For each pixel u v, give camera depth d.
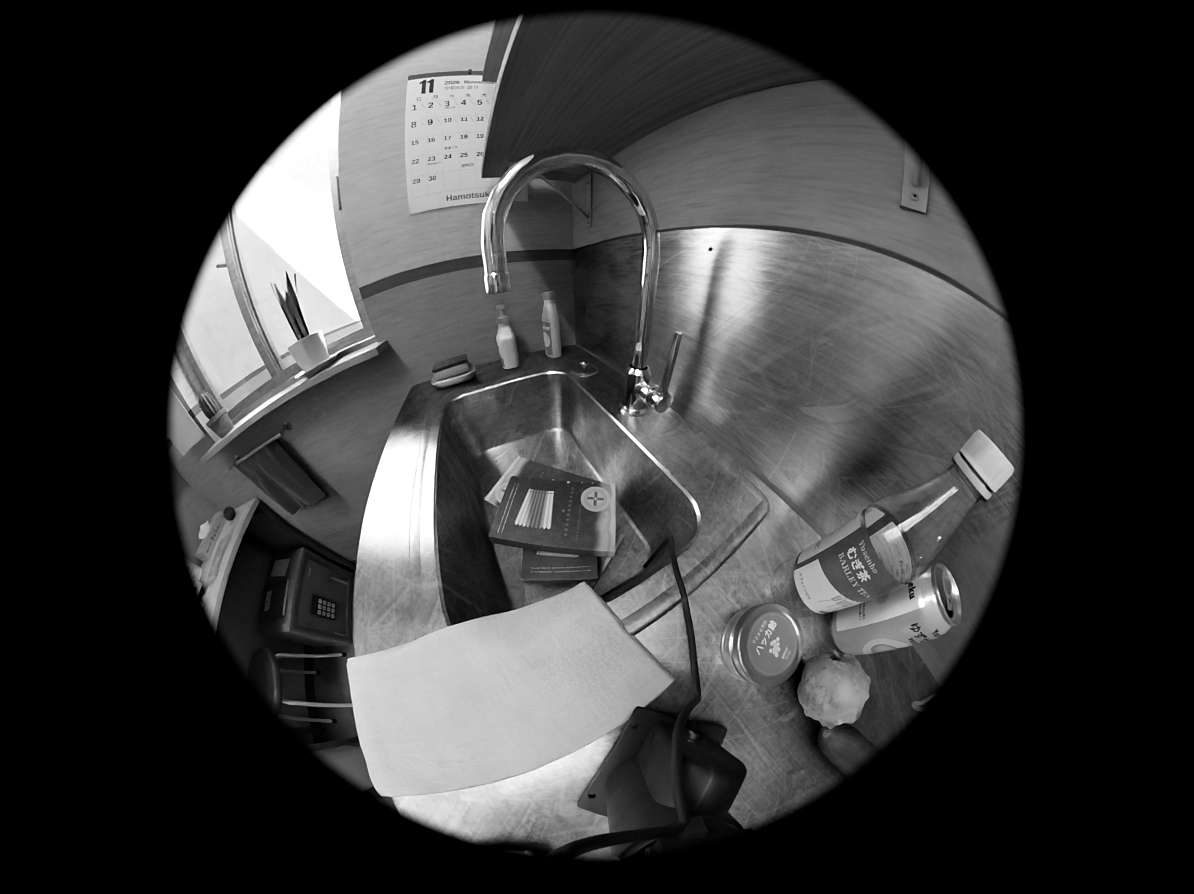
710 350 0.270
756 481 0.246
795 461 0.199
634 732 0.062
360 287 0.262
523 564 0.262
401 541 0.170
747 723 0.052
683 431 0.322
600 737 0.062
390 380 0.437
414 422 0.342
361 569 0.131
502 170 0.227
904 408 0.074
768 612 0.106
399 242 0.258
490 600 0.217
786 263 0.131
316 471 0.382
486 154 0.162
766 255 0.144
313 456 0.359
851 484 0.135
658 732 0.056
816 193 0.062
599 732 0.065
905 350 0.062
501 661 0.102
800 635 0.082
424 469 0.251
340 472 0.449
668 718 0.068
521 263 0.447
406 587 0.134
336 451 0.413
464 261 0.373
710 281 0.221
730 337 0.233
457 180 0.227
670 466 0.268
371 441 0.483
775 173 0.078
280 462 0.245
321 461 0.385
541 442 0.549
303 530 0.396
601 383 0.443
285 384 0.240
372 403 0.433
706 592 0.150
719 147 0.096
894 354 0.073
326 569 0.456
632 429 0.326
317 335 0.232
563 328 0.632
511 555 0.323
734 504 0.219
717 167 0.118
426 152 0.139
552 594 0.278
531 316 0.558
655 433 0.319
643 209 0.157
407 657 0.083
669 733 0.052
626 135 0.146
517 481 0.325
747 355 0.222
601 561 0.306
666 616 0.138
